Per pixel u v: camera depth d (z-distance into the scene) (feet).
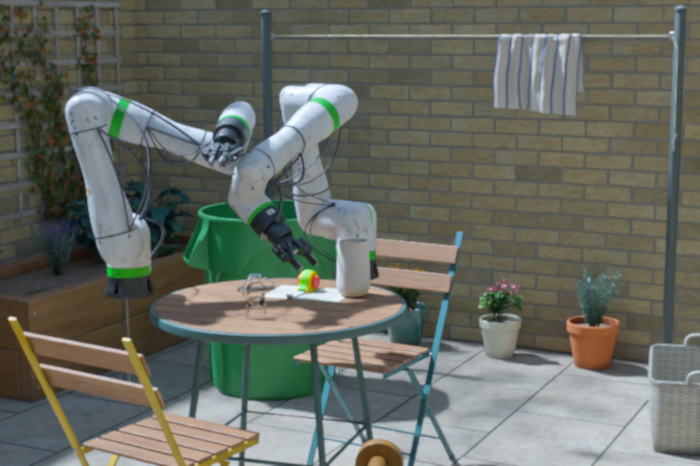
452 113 19.821
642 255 18.814
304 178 13.609
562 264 19.394
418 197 20.322
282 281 13.420
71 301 17.677
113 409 16.798
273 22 21.011
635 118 18.537
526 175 19.429
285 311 12.008
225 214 18.224
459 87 19.703
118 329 18.731
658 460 14.751
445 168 20.023
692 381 16.434
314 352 11.656
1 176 19.410
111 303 18.527
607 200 18.920
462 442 15.417
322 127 12.682
